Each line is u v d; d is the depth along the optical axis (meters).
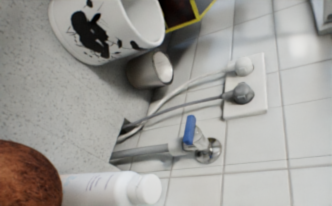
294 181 0.294
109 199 0.230
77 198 0.244
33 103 0.284
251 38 0.489
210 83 0.464
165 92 0.509
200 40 0.567
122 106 0.429
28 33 0.290
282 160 0.316
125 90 0.442
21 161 0.174
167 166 0.392
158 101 0.501
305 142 0.317
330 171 0.283
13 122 0.262
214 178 0.344
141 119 0.436
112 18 0.287
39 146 0.284
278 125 0.348
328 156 0.294
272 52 0.440
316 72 0.373
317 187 0.280
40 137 0.287
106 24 0.294
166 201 0.356
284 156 0.318
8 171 0.163
